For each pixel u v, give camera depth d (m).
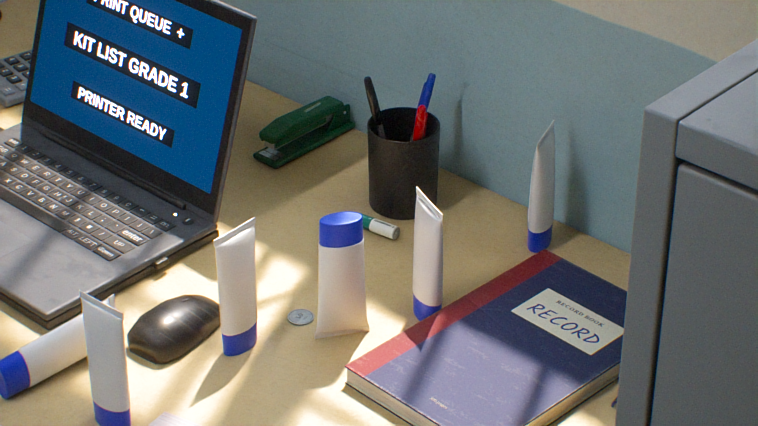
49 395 1.638
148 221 1.855
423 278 1.707
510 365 1.645
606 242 1.868
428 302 1.716
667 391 0.999
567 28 1.786
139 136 1.910
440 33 1.914
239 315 1.668
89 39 1.944
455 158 1.978
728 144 0.898
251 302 1.675
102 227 1.847
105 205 1.882
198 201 1.863
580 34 1.777
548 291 1.748
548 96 1.841
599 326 1.698
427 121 1.904
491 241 1.864
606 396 1.640
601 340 1.679
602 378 1.647
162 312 1.692
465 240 1.865
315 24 2.051
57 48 1.981
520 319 1.708
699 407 0.987
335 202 1.930
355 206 1.923
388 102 2.018
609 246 1.856
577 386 1.618
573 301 1.734
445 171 1.986
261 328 1.730
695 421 0.993
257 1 2.107
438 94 1.955
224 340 1.681
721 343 0.956
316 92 2.099
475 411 1.587
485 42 1.873
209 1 1.820
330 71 2.066
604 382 1.652
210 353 1.695
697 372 0.977
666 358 0.989
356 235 1.653
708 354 0.966
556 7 1.784
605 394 1.642
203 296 1.744
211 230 1.852
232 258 1.635
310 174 1.980
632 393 1.019
